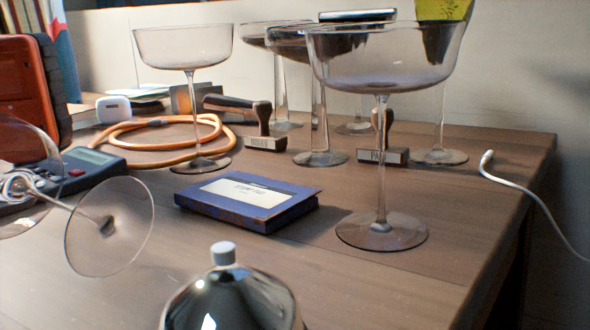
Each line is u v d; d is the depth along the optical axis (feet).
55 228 1.395
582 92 1.997
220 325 0.731
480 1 2.112
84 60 3.869
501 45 2.116
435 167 1.713
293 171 1.756
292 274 1.086
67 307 1.012
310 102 2.767
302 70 2.734
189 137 2.311
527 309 2.400
